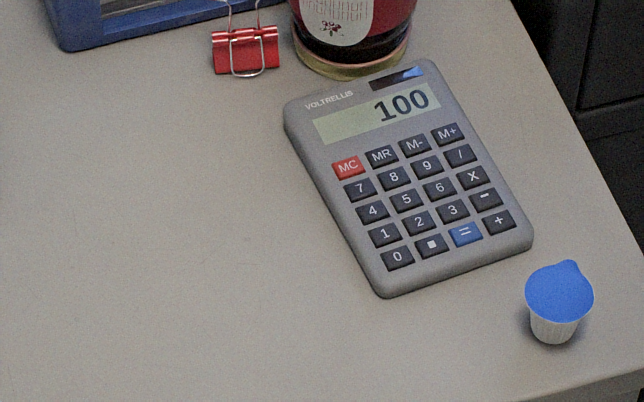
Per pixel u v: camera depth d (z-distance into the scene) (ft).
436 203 3.620
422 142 3.689
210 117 3.816
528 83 3.859
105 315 3.534
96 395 3.430
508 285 3.562
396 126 3.720
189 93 3.854
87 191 3.708
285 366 3.462
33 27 3.968
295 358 3.472
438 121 3.728
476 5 3.989
